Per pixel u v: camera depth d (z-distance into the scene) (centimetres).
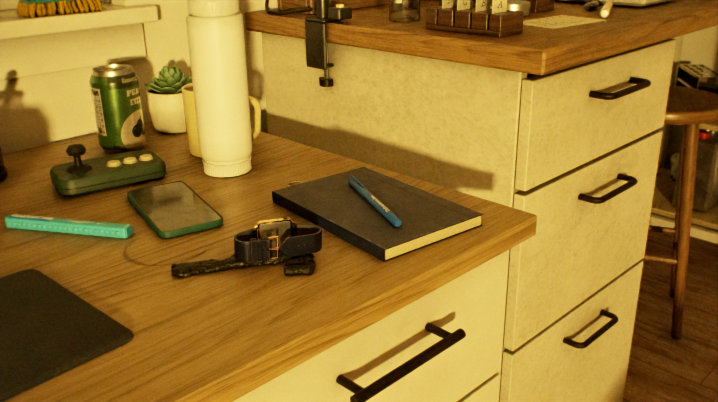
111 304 63.4
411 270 68.6
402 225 75.1
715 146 222.6
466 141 103.2
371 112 115.6
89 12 107.2
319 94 123.5
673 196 236.2
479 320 82.5
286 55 126.9
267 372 56.1
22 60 104.4
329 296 64.1
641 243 134.3
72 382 52.7
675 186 234.6
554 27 105.0
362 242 72.6
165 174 94.1
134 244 75.1
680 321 188.2
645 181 128.1
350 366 67.5
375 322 64.4
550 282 111.3
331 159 100.5
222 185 91.4
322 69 117.2
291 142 108.5
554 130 100.0
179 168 97.9
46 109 109.9
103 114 101.4
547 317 113.7
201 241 75.5
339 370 66.5
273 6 135.2
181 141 109.9
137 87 102.8
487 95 98.4
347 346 66.4
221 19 86.4
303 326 59.5
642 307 205.6
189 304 63.2
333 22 114.7
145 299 64.1
